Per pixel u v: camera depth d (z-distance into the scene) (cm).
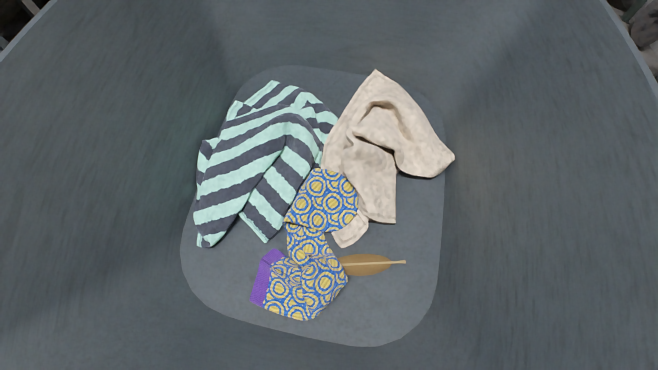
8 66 17.4
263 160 39.0
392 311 35.5
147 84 32.7
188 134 39.9
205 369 26.8
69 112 23.6
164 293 33.0
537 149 27.9
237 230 39.4
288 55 50.3
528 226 26.3
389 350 32.8
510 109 33.5
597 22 22.6
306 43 48.6
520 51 33.8
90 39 24.7
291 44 49.1
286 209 38.4
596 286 17.7
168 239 36.7
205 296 35.7
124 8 27.9
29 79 19.4
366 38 46.4
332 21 45.5
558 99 26.5
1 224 17.6
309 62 50.8
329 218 38.6
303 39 48.3
